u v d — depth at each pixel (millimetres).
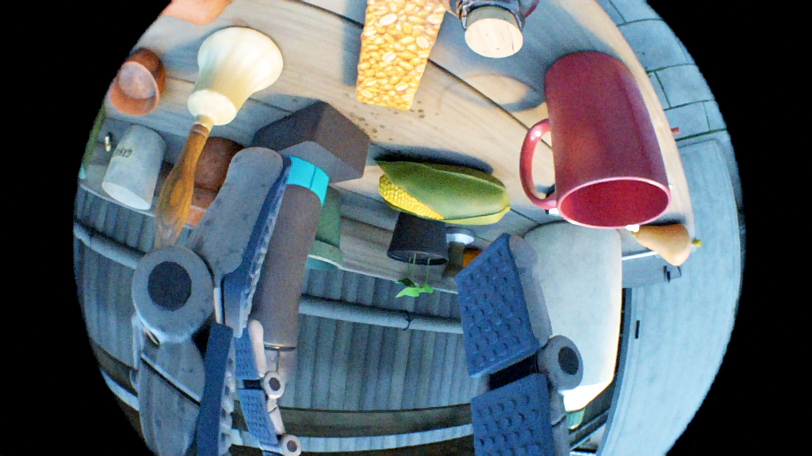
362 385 779
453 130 288
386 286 862
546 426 54
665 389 1006
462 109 255
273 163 61
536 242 489
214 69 165
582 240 433
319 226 421
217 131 311
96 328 355
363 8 158
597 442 8163
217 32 157
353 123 294
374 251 602
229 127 304
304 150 264
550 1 127
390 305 862
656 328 1211
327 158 275
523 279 78
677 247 347
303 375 690
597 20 126
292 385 670
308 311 716
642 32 661
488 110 250
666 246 367
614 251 431
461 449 586
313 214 294
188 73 203
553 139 181
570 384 63
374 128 300
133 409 262
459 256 561
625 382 1253
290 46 192
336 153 271
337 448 694
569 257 435
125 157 253
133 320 100
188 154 166
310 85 240
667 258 374
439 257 486
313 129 251
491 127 273
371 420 531
